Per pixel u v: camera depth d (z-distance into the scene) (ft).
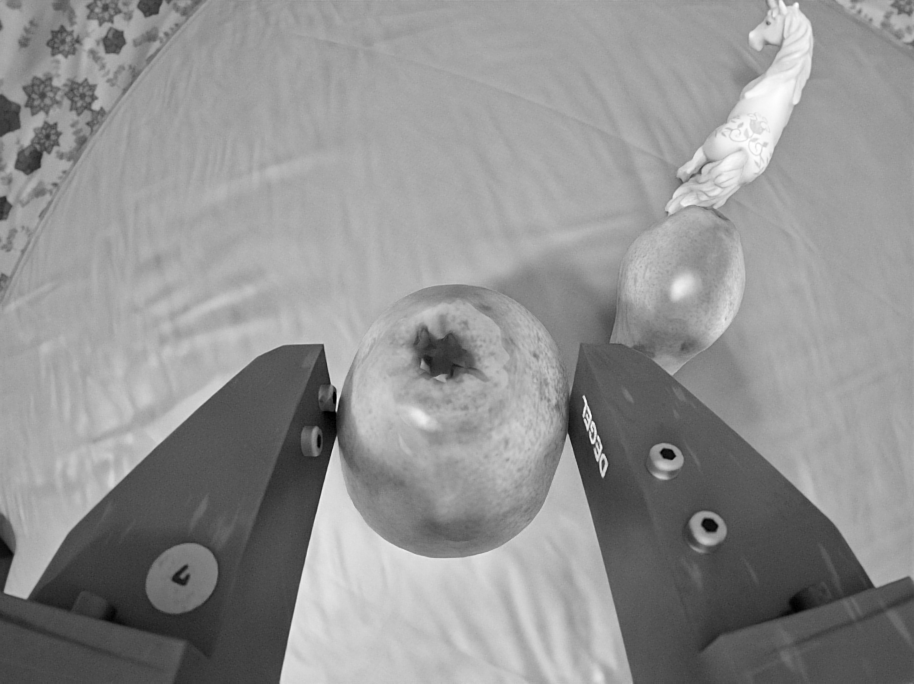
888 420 0.671
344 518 0.720
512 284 0.779
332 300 0.796
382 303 0.788
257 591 0.180
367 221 0.822
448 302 0.294
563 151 0.824
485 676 0.648
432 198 0.821
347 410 0.306
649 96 0.841
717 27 0.879
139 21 0.886
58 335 0.840
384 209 0.824
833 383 0.698
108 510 0.180
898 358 0.692
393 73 0.894
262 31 0.970
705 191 0.603
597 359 0.314
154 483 0.201
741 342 0.730
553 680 0.638
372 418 0.277
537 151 0.827
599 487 0.278
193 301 0.820
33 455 0.785
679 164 0.805
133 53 0.931
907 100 0.813
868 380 0.691
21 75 0.677
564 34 0.890
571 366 0.745
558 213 0.799
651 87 0.846
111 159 0.932
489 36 0.900
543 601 0.671
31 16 0.624
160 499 0.192
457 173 0.829
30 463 0.782
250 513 0.192
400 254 0.804
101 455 0.772
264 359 0.307
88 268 0.867
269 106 0.905
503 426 0.272
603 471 0.270
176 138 0.917
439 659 0.660
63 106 0.824
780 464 0.681
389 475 0.272
